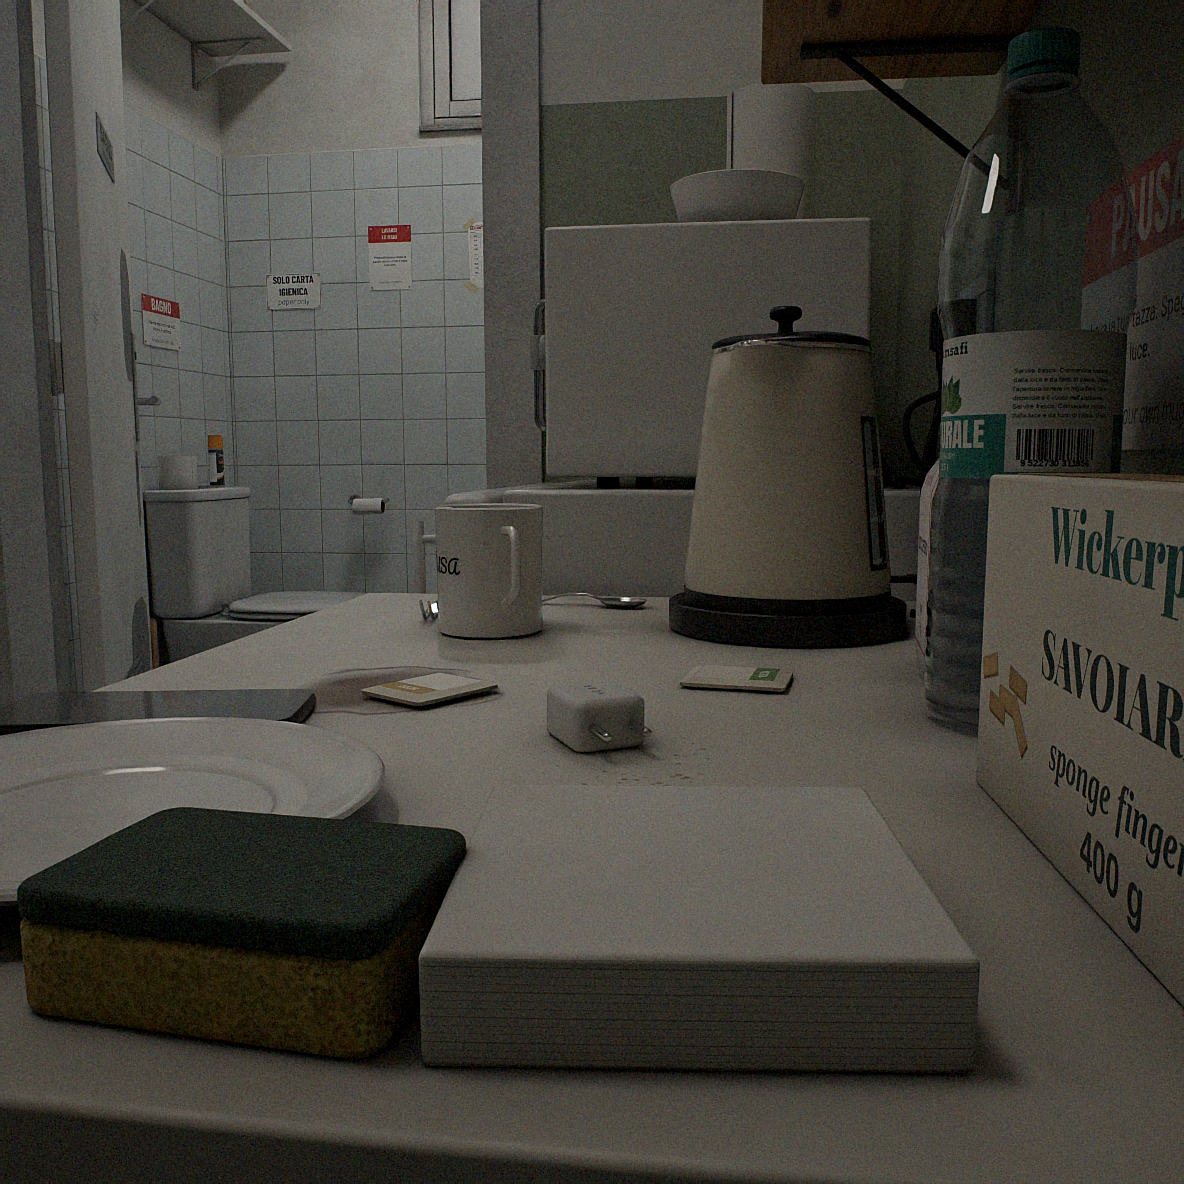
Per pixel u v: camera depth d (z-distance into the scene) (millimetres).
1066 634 326
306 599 3200
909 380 1389
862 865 272
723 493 762
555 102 1545
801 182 1139
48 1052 233
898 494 1017
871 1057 224
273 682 627
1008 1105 214
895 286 1512
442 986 225
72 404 1909
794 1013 223
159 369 3209
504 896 254
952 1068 224
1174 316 499
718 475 767
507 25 1528
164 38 3194
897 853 280
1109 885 293
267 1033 233
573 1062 227
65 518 2777
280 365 3620
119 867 258
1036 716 354
